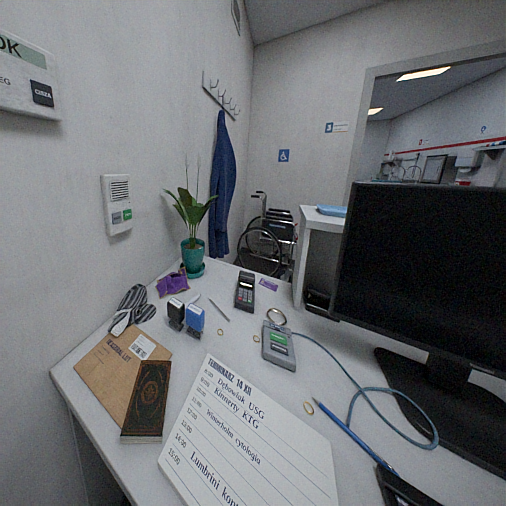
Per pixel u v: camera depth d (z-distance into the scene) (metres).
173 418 0.357
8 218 0.349
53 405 0.458
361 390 0.399
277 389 0.407
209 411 0.357
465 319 0.337
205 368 0.433
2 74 0.307
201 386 0.397
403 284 0.375
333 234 0.653
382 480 0.279
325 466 0.293
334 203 2.110
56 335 0.449
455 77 2.960
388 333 0.403
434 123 3.812
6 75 0.311
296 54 2.062
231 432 0.329
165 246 0.859
